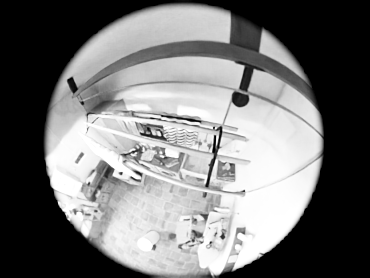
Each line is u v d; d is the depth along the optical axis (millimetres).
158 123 463
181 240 853
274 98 620
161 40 353
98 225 1003
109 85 1100
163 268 586
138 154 1838
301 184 222
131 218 1496
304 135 279
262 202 582
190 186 280
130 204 1755
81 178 1102
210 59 613
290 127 448
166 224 1498
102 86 1131
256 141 1077
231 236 714
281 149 552
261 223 426
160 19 110
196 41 94
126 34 152
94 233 742
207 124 525
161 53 123
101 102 1438
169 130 625
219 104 985
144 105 1332
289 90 395
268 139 797
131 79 973
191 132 586
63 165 673
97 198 1284
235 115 1019
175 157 1773
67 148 788
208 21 124
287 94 438
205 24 151
